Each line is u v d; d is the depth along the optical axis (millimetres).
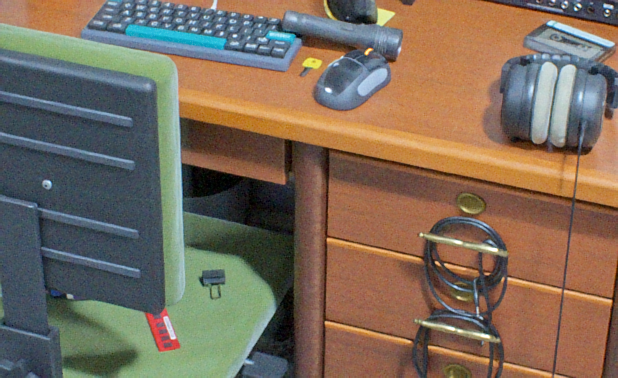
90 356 2361
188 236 2597
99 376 2328
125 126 2019
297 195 2331
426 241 2312
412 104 2281
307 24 2366
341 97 2257
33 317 2229
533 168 2163
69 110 2034
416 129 2230
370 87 2284
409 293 2369
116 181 2072
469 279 2321
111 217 2106
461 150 2191
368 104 2280
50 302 2458
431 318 2349
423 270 2340
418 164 2216
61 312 2439
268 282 2504
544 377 2365
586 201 2198
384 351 2440
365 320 2422
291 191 3347
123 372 2335
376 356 2450
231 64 2362
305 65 2358
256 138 2318
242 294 2481
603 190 2141
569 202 2200
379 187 2291
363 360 2463
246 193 3112
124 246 2124
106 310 2445
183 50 2370
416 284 2357
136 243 2114
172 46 2372
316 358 2480
